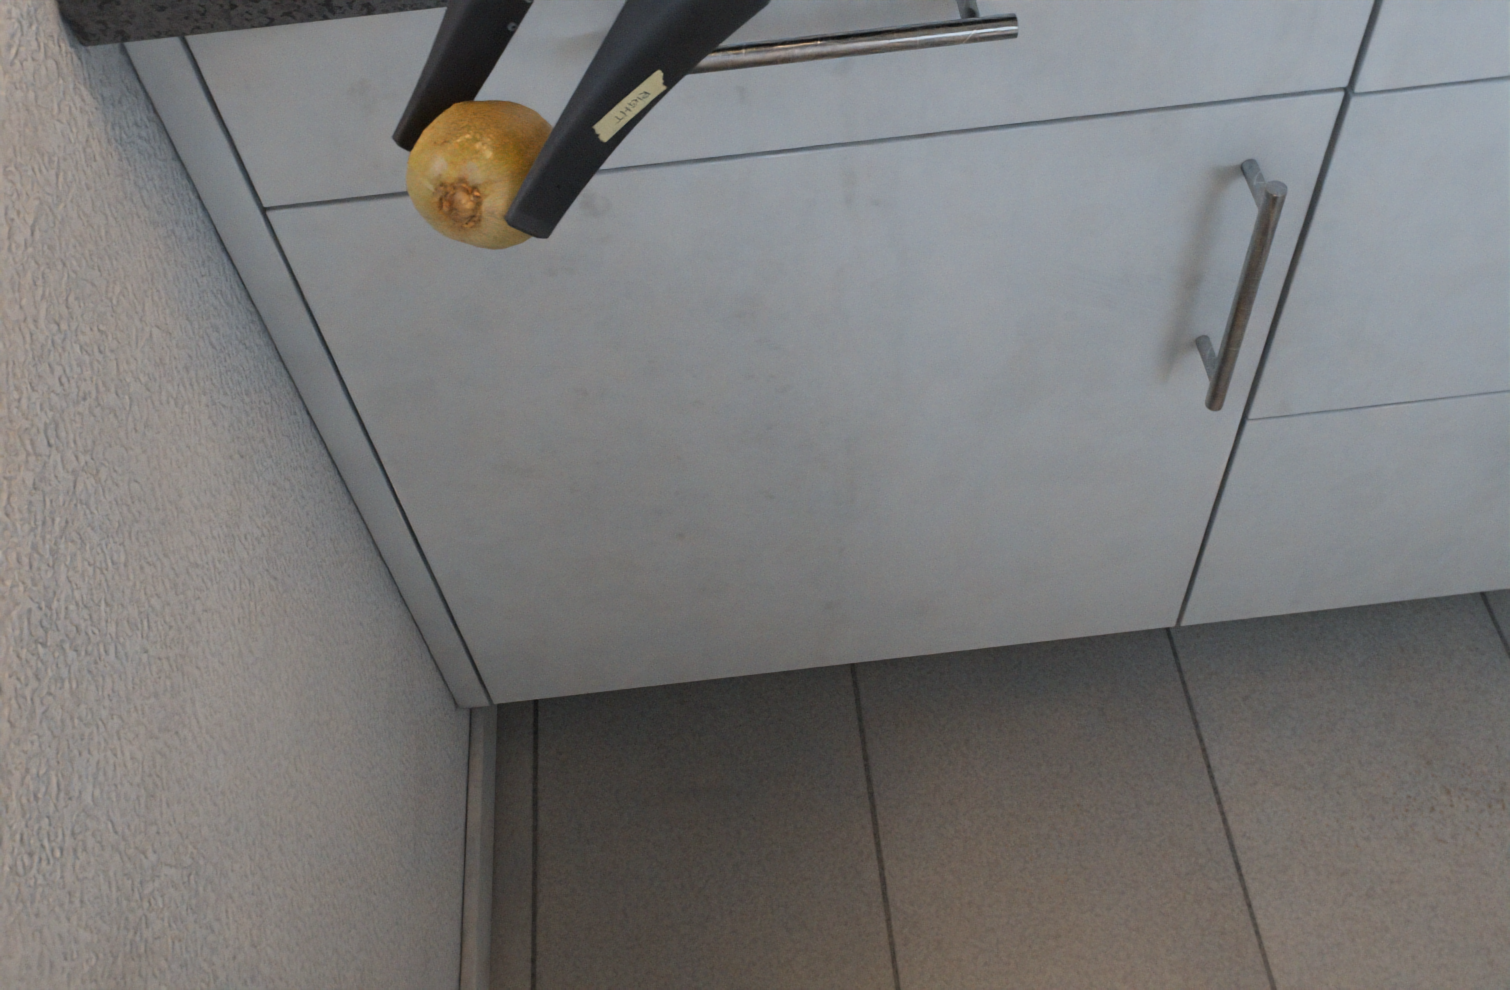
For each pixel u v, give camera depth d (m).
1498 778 1.273
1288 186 0.857
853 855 1.267
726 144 0.792
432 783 1.157
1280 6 0.753
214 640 0.745
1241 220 0.876
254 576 0.812
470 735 1.308
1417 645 1.355
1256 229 0.823
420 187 0.445
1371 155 0.844
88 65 0.671
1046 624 1.248
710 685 1.376
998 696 1.350
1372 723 1.311
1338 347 0.983
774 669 1.266
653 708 1.365
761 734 1.342
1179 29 0.759
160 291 0.725
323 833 0.881
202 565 0.740
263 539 0.833
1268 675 1.346
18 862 0.537
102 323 0.656
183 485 0.727
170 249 0.744
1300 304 0.943
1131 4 0.743
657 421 0.977
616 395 0.951
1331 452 1.081
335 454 0.973
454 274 0.850
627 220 0.829
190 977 0.673
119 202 0.688
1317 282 0.928
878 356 0.945
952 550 1.140
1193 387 1.003
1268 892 1.225
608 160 0.793
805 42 0.691
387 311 0.869
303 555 0.901
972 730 1.331
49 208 0.617
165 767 0.671
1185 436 1.048
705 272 0.869
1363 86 0.802
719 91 0.763
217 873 0.717
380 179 0.788
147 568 0.675
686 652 1.228
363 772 0.976
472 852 1.235
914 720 1.341
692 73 0.695
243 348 0.835
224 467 0.785
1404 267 0.924
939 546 1.133
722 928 1.235
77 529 0.611
